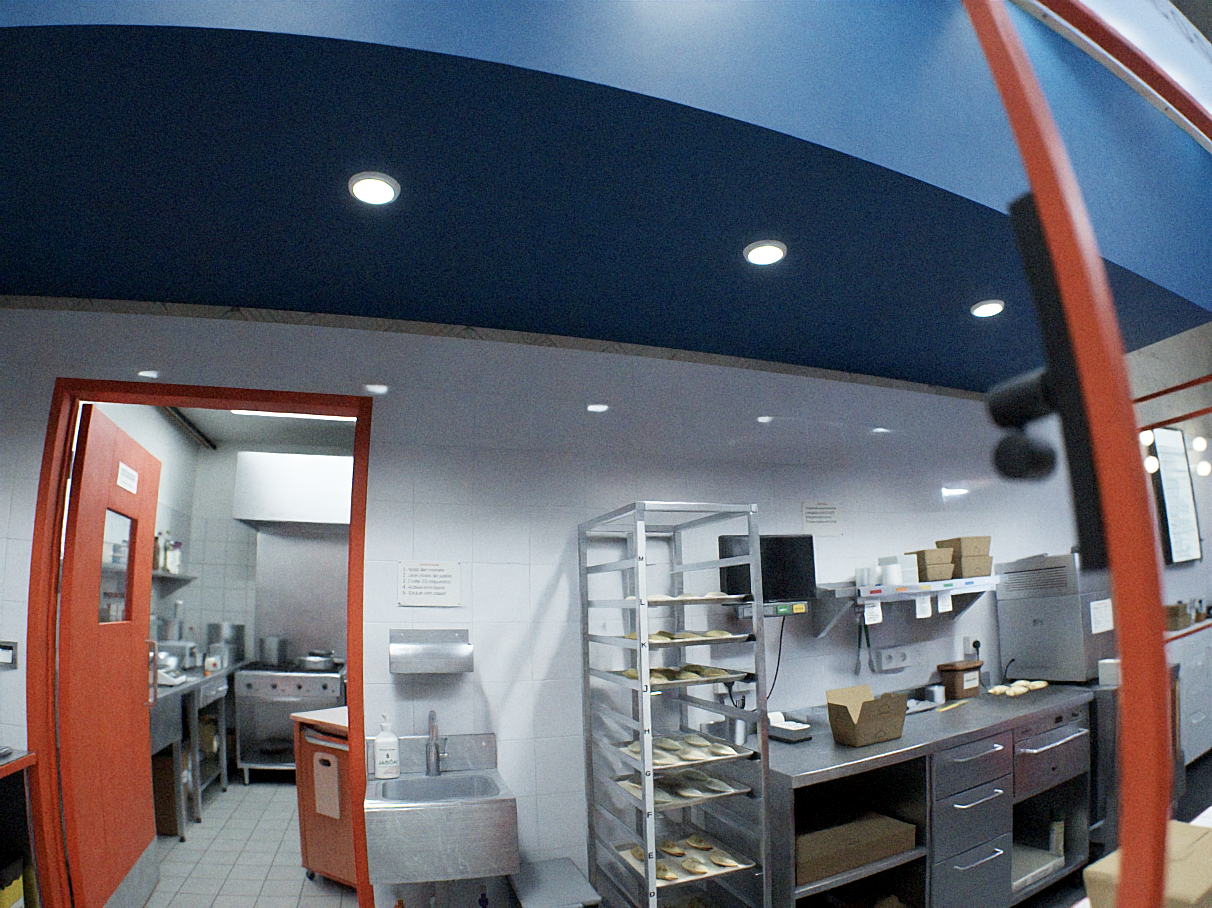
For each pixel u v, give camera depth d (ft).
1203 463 13.255
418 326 7.361
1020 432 1.648
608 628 7.374
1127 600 1.313
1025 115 1.618
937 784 6.257
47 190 4.056
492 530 7.151
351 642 6.284
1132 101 7.963
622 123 4.304
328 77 3.596
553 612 7.186
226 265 5.705
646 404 8.224
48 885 4.348
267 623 16.385
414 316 7.232
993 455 1.713
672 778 6.160
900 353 8.861
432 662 6.179
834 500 8.973
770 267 6.439
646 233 5.772
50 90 3.087
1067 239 1.514
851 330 8.051
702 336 8.179
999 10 1.711
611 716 6.266
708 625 7.837
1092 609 8.219
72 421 5.796
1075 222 1.500
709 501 8.236
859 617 8.571
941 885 5.993
